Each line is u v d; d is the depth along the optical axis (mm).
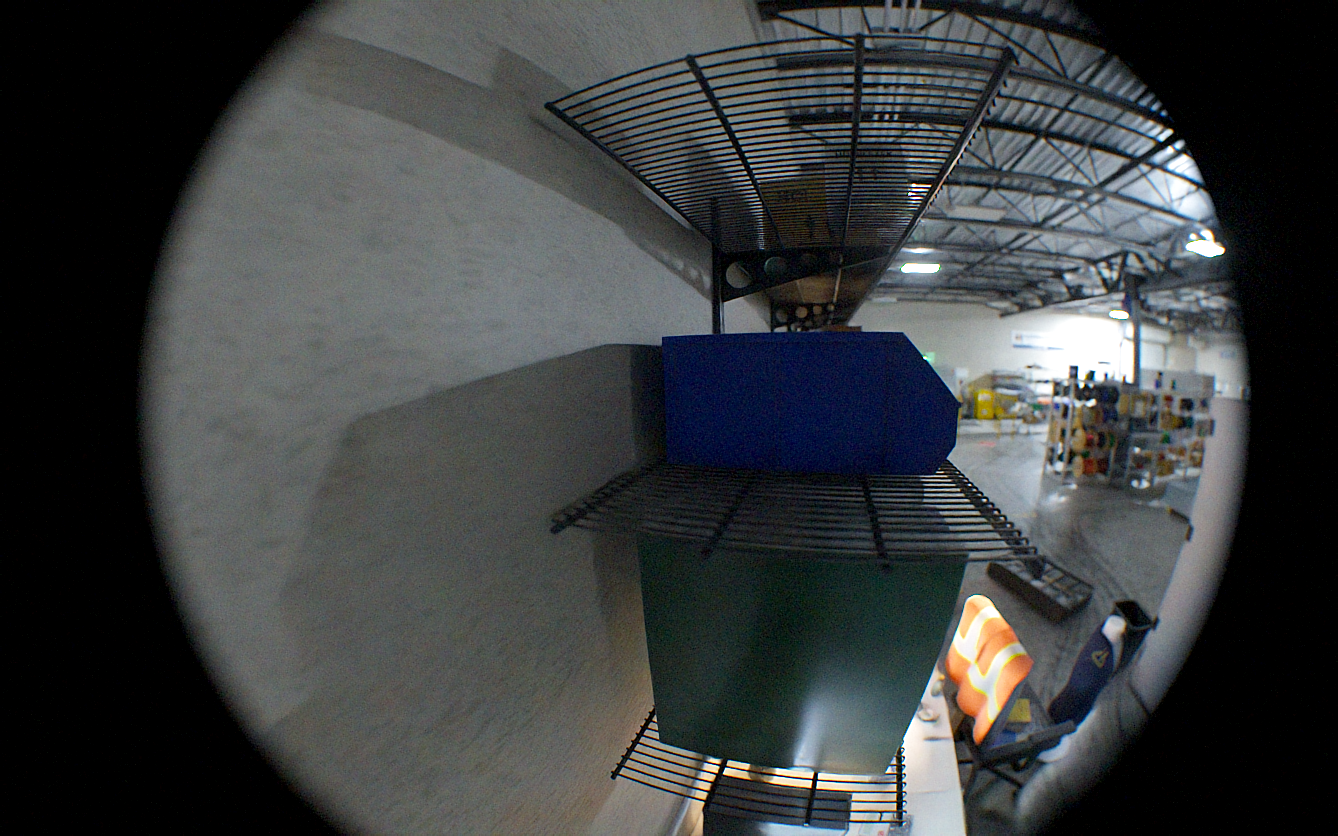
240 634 62
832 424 330
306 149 86
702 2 586
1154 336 7056
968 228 4753
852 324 11619
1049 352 9322
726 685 294
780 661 273
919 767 706
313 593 102
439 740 143
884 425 314
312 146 88
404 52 111
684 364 370
